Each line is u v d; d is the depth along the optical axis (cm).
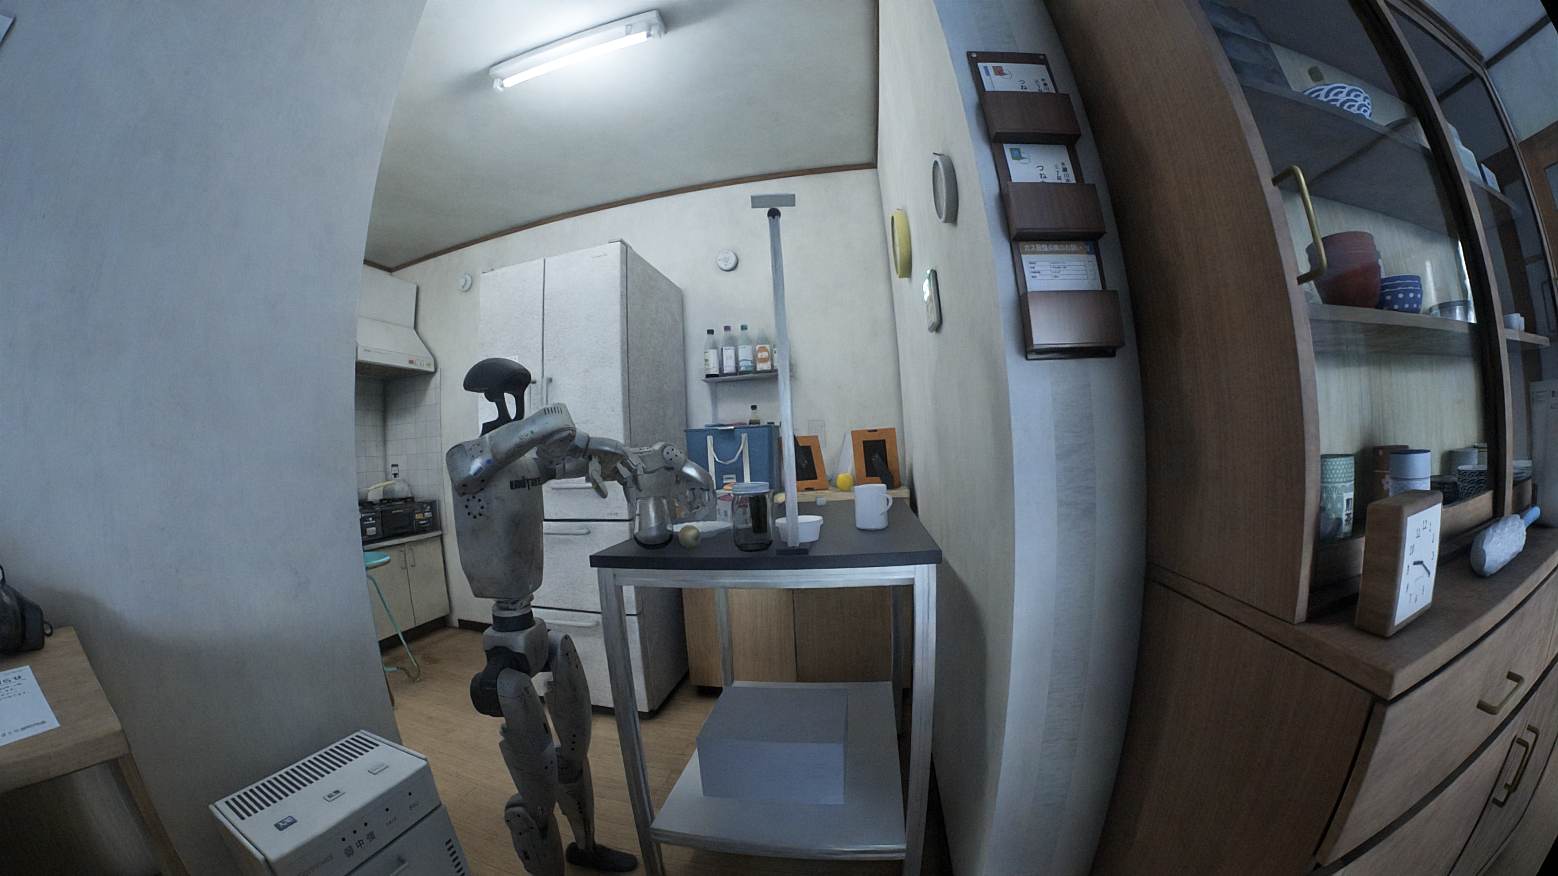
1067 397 65.5
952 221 90.0
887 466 210.6
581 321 195.3
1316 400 32.6
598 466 102.7
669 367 242.9
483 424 95.3
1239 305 38.7
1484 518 22.6
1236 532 41.2
